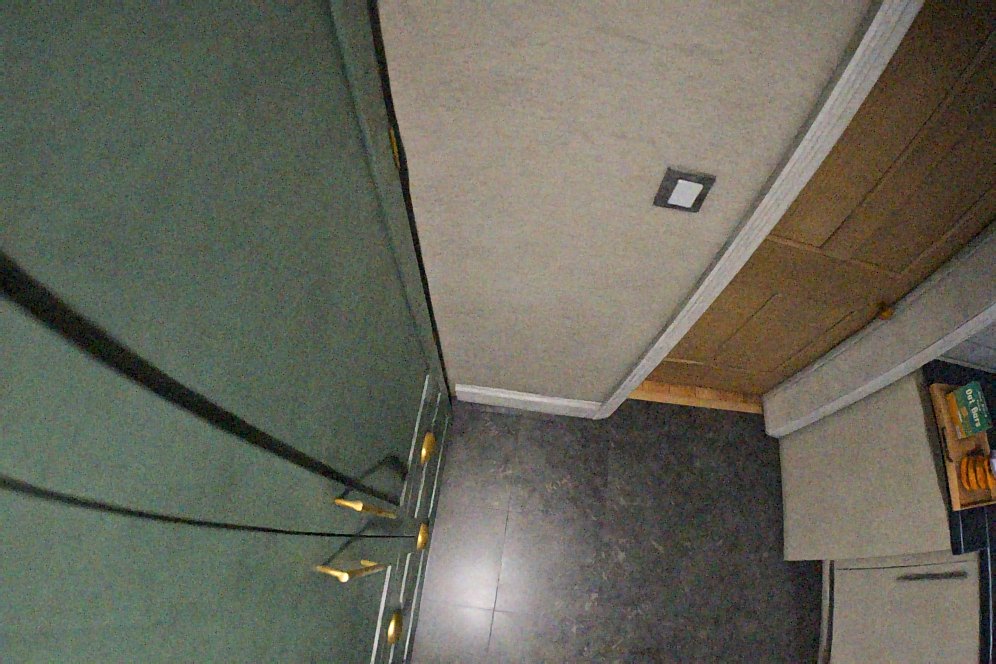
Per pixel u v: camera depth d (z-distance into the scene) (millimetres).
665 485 1600
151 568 187
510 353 1311
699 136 531
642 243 769
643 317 1005
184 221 210
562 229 776
